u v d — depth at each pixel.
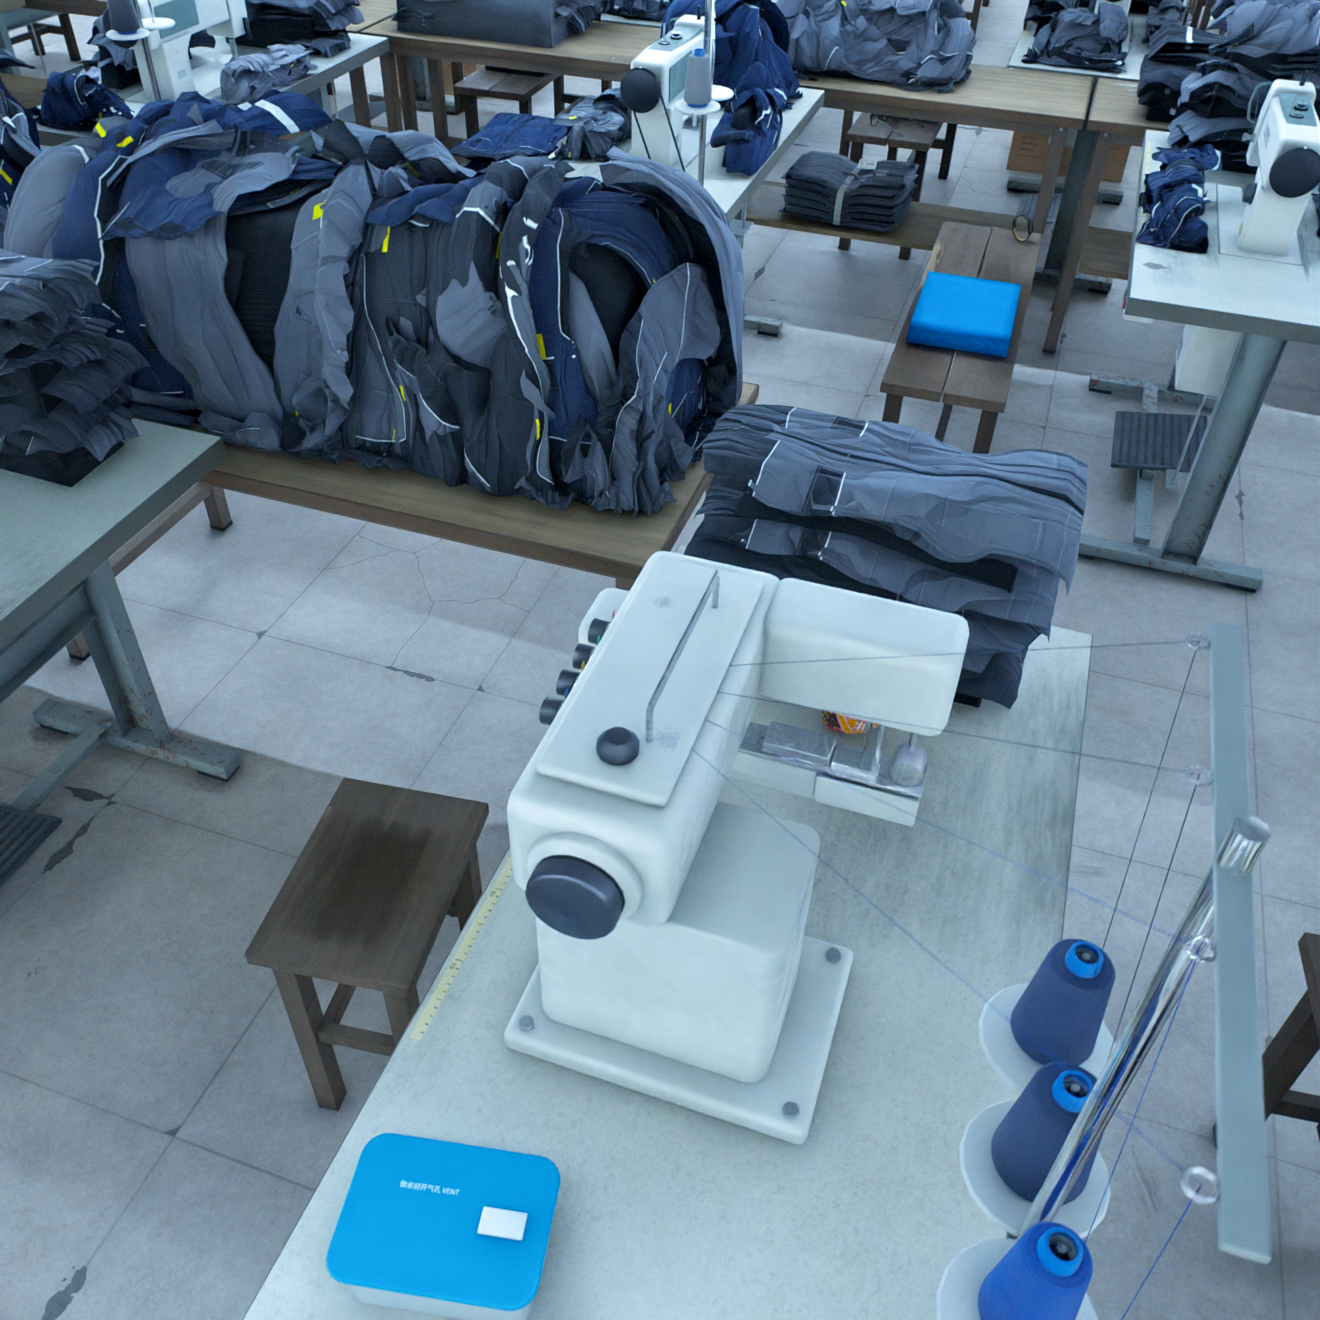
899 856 1.375
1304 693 2.716
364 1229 0.981
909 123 4.338
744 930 0.998
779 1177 1.088
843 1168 1.096
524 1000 1.191
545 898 0.940
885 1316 1.001
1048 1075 0.767
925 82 3.646
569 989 1.123
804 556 1.491
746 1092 1.121
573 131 3.099
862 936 1.290
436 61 4.380
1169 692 2.710
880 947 1.280
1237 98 3.028
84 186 2.038
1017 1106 0.783
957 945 1.284
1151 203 2.935
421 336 1.952
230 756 2.438
